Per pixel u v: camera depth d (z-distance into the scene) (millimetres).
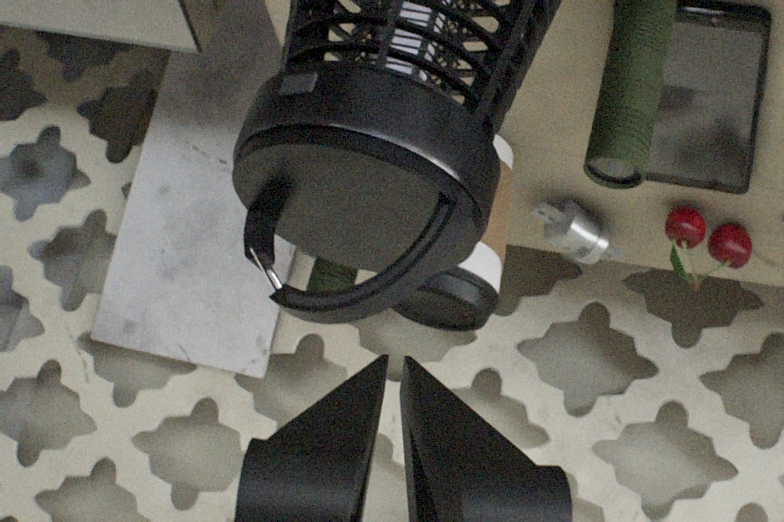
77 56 1225
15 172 1156
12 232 985
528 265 1048
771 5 572
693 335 1008
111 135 1135
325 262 680
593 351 1005
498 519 208
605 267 953
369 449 245
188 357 935
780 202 718
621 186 513
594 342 1009
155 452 974
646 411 909
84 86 1035
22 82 1212
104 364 1015
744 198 722
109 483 961
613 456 959
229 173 981
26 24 795
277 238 961
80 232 1083
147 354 1019
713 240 739
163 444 977
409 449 263
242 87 1004
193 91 1006
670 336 931
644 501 939
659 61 522
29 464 970
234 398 925
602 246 759
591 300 944
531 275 1043
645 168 502
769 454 892
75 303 1046
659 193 736
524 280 1041
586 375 995
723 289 1028
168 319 946
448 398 257
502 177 701
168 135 995
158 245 966
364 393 253
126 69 1039
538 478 213
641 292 1030
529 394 918
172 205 975
